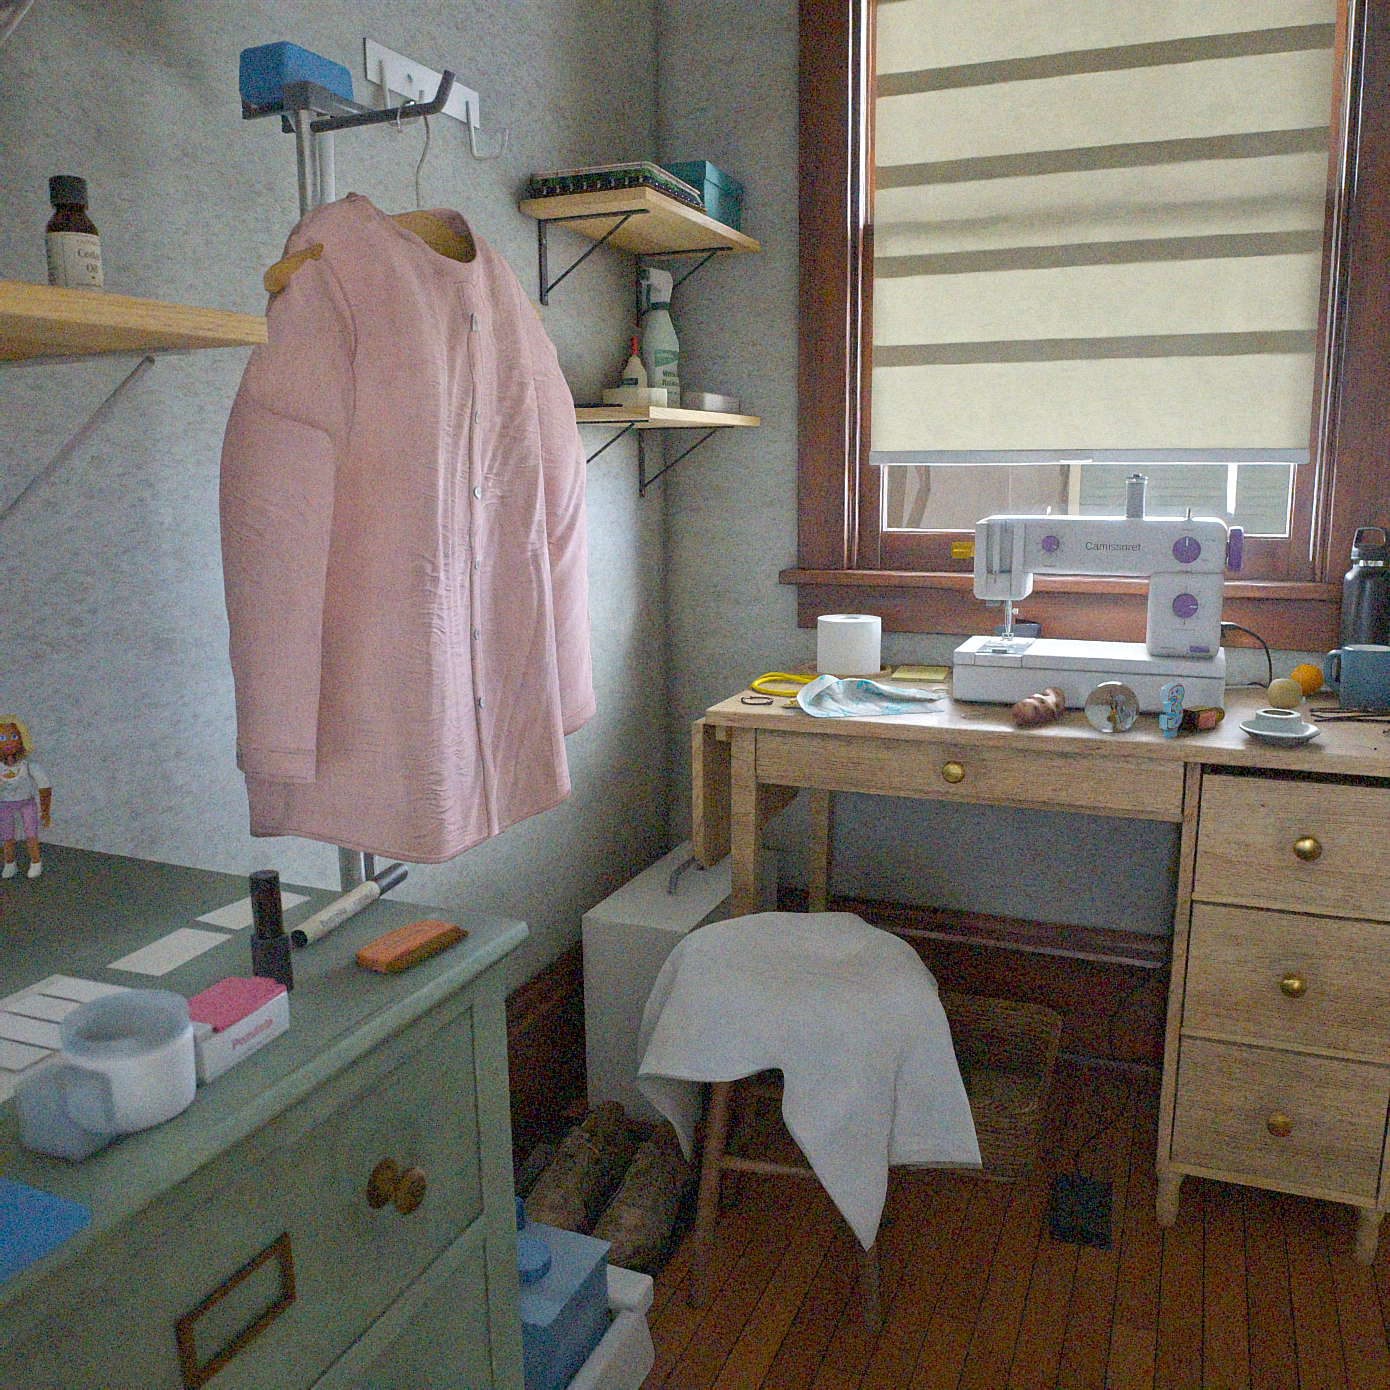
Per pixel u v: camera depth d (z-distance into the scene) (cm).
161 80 120.2
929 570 226.6
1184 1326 156.0
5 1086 64.0
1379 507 191.5
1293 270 192.9
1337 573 195.6
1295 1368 147.8
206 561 130.8
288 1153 67.2
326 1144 70.2
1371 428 189.9
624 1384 137.9
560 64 193.0
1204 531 174.2
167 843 128.2
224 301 130.5
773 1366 150.5
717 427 222.5
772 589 236.7
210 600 131.8
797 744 184.6
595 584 216.8
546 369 135.9
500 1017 87.8
